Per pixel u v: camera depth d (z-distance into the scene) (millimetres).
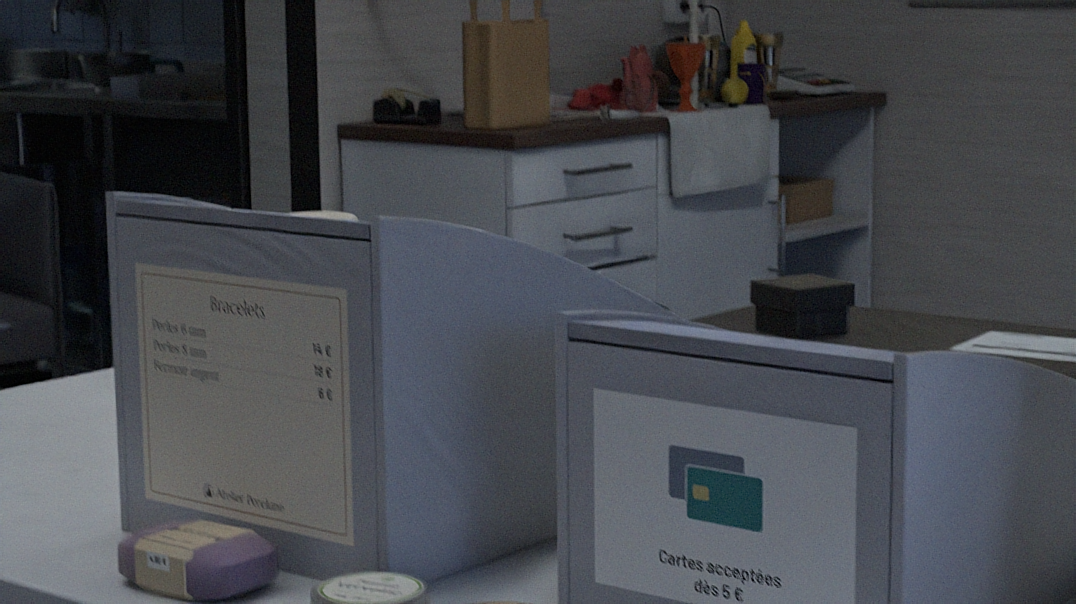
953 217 5148
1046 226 4992
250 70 4323
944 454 936
